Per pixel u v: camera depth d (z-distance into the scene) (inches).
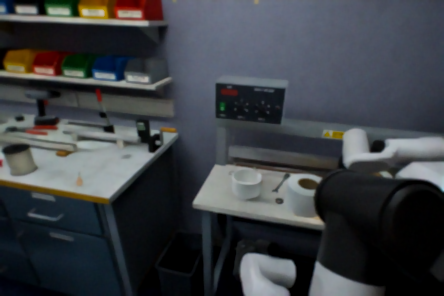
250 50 52.39
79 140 57.22
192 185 70.86
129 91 62.31
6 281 66.45
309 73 51.92
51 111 70.03
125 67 54.48
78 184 42.25
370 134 43.79
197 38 53.56
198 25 52.41
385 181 12.35
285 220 39.85
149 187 58.00
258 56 52.56
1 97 69.08
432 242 11.33
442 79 47.53
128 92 62.49
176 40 54.65
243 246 31.38
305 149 59.22
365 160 28.30
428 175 15.59
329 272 13.72
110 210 43.29
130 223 52.22
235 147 51.61
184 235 65.18
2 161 46.99
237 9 49.65
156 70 52.71
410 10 44.13
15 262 55.57
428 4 43.27
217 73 55.86
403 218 11.03
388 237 11.04
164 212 67.62
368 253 12.93
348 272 13.11
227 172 51.02
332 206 14.61
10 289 64.59
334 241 13.83
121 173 46.60
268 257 25.52
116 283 50.79
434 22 44.15
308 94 53.74
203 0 50.22
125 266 49.41
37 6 49.56
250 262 24.15
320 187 16.06
